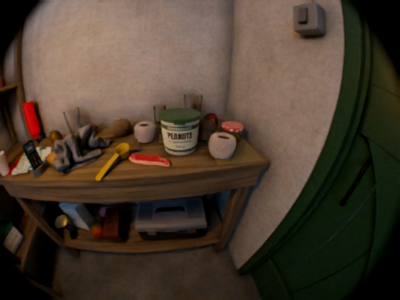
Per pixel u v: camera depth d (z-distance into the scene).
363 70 0.129
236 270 0.759
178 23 0.523
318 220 0.322
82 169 0.384
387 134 0.110
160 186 0.419
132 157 0.441
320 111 0.257
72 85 0.537
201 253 0.887
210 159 0.466
